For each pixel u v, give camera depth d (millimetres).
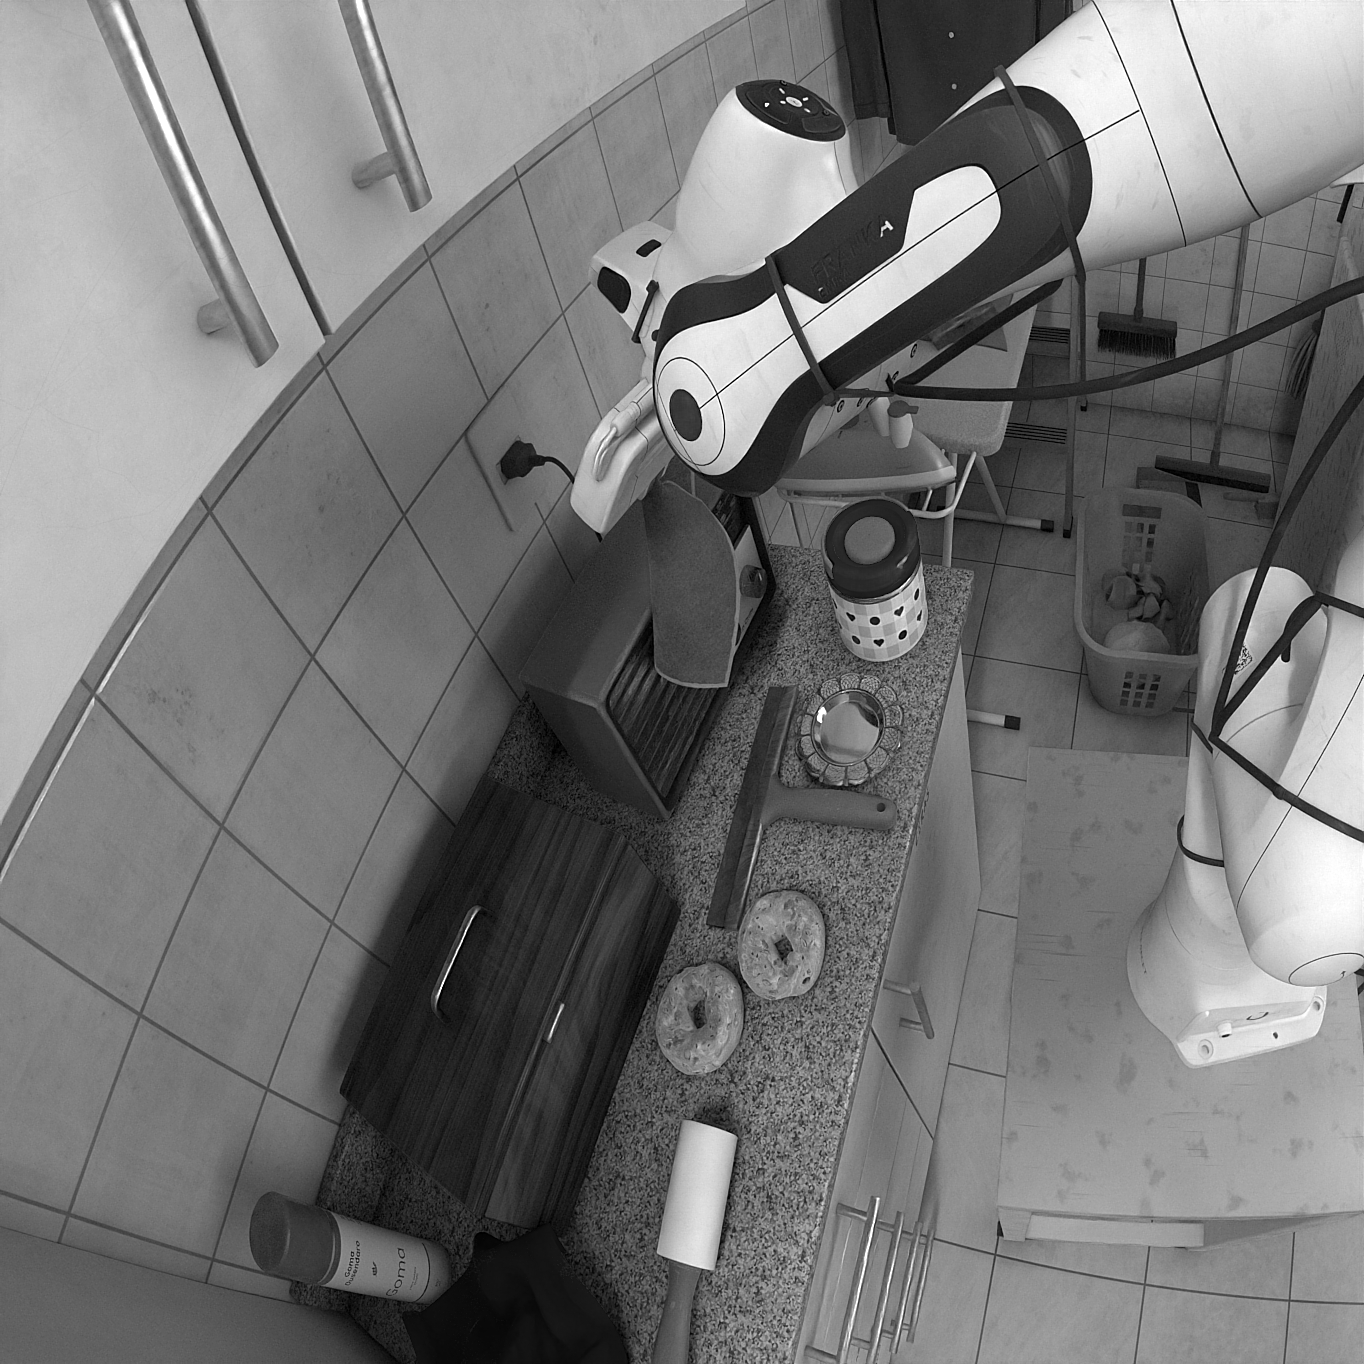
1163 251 303
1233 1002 624
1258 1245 1200
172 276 152
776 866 730
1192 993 627
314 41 183
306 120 192
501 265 644
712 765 798
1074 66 246
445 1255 506
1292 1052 671
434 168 268
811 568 952
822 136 360
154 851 333
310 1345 372
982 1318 1172
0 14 66
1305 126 232
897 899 716
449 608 651
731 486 367
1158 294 2242
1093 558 2017
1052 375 2548
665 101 853
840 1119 597
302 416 445
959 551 2214
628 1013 623
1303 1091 649
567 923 551
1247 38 219
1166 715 1866
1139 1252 1219
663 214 908
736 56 993
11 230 88
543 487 764
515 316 680
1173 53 234
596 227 781
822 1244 625
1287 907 382
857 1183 740
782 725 807
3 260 88
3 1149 182
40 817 237
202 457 181
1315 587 1480
